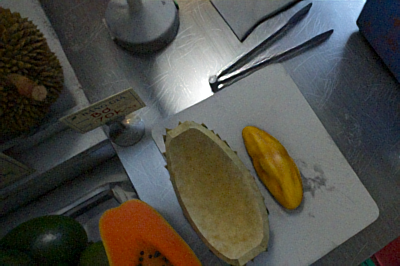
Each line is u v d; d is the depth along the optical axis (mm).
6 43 403
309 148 538
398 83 595
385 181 548
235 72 561
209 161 475
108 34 587
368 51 609
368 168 552
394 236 526
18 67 406
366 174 549
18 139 496
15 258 410
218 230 459
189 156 462
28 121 459
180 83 571
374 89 590
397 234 527
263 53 595
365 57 605
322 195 520
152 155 536
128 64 575
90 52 576
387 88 592
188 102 563
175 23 579
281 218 507
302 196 500
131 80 567
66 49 575
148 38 555
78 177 594
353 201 520
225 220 472
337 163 534
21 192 530
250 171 497
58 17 590
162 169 532
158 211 515
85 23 590
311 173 528
